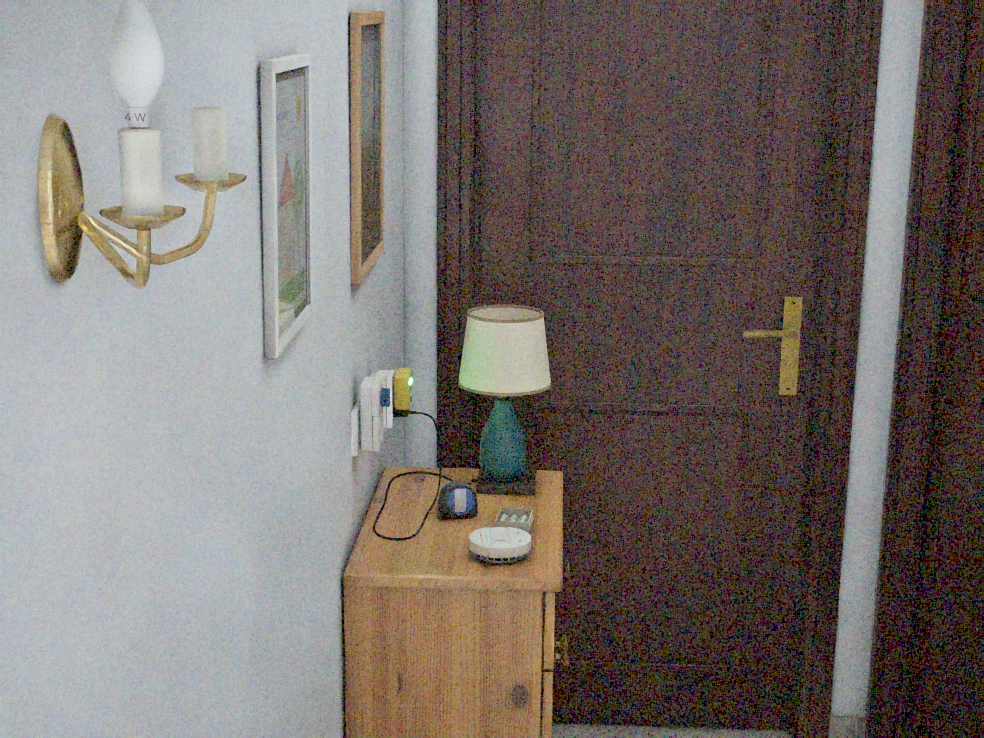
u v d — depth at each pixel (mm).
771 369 3528
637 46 3355
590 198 3444
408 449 3555
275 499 1914
